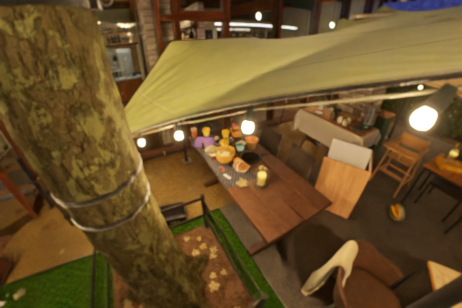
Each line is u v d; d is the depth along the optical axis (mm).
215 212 2549
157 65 2418
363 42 1026
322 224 2288
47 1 383
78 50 482
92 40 523
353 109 3100
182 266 1367
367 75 500
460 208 2290
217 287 1677
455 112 3805
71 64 477
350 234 2123
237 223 2375
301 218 1528
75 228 2210
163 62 2407
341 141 2530
